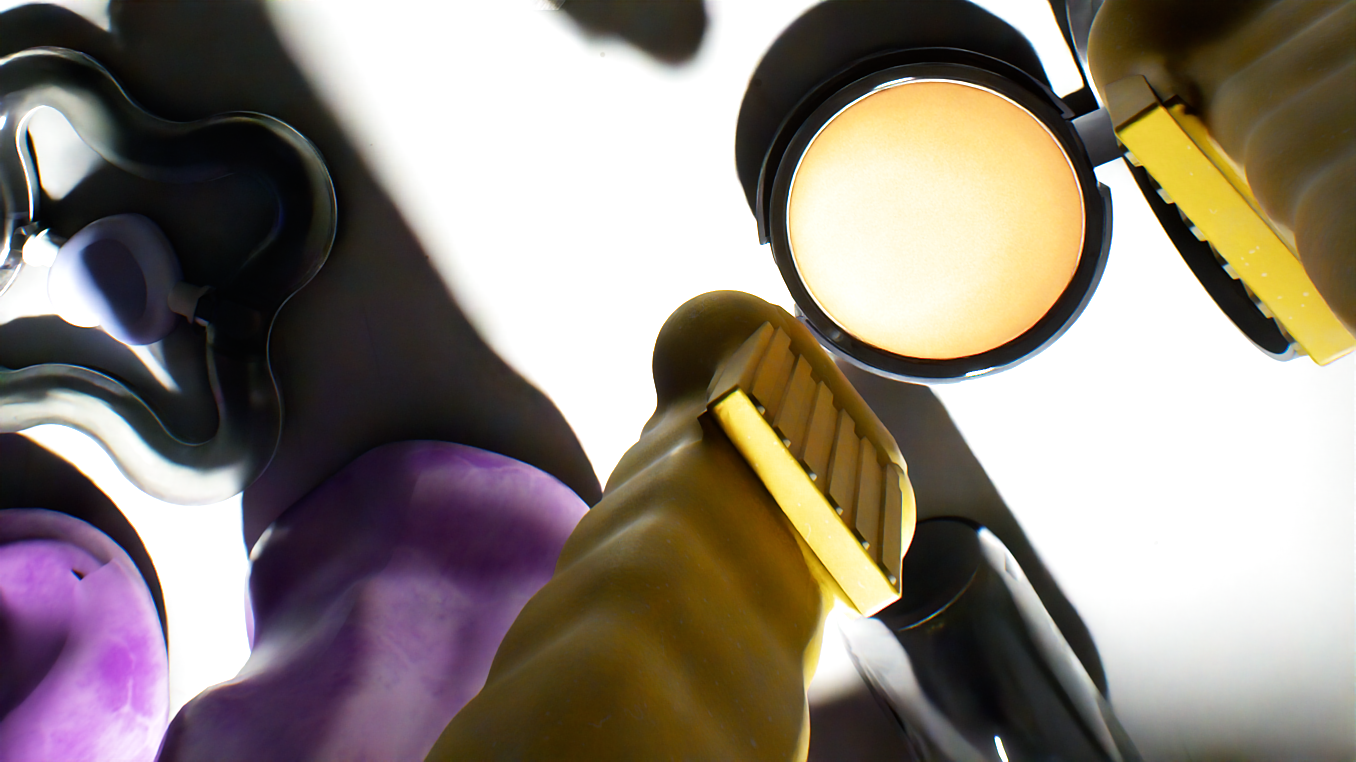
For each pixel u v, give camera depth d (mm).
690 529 112
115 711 235
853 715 231
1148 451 217
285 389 248
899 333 209
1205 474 216
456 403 241
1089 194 200
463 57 235
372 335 243
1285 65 94
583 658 86
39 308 257
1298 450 212
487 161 236
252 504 251
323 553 215
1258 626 216
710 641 99
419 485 215
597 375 235
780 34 224
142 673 242
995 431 222
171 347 252
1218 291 191
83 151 252
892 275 208
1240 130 93
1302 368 211
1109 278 216
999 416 221
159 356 253
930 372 207
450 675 179
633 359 234
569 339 236
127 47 249
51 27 251
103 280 240
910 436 225
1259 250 106
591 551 116
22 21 253
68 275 241
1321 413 211
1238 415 214
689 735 87
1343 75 81
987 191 204
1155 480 217
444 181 238
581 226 233
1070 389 219
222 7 244
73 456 258
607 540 115
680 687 91
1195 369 215
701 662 96
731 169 227
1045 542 222
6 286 250
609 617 93
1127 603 220
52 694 226
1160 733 220
